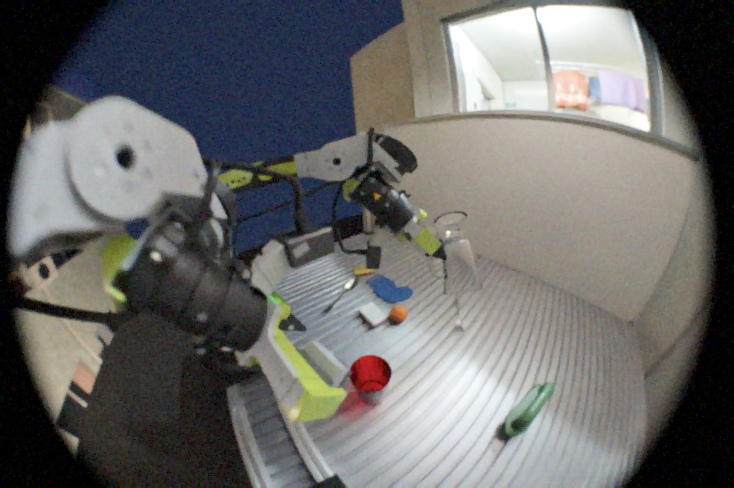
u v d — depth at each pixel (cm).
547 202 49.9
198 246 10.7
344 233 328.7
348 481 16.5
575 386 18.8
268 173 12.3
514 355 35.3
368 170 24.1
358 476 17.5
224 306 8.8
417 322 53.8
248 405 29.8
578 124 27.9
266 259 12.5
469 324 49.4
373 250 30.0
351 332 52.8
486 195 73.1
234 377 33.5
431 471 16.7
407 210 27.4
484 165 68.5
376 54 136.6
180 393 68.9
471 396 29.5
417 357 42.6
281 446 22.2
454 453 18.9
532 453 11.8
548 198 49.1
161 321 129.7
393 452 21.7
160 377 72.8
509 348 37.8
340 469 18.8
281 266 13.0
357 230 337.0
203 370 93.1
